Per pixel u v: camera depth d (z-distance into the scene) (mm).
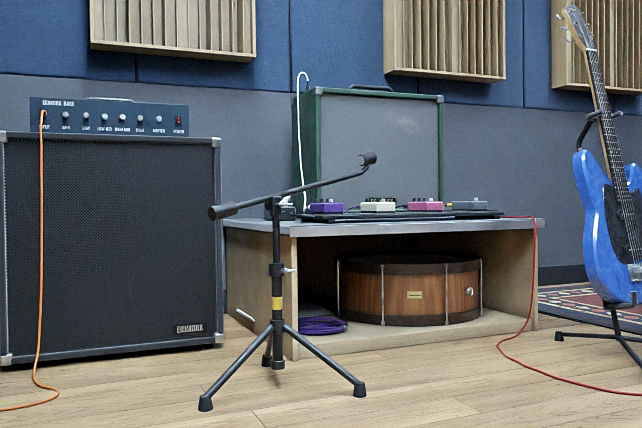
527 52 2902
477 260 1971
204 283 1757
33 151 1557
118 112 1718
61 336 1591
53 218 1579
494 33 2718
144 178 1685
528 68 2906
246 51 2272
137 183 1662
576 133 3036
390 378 1447
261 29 2366
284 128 2410
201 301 1765
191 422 1172
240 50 2274
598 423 1143
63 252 1590
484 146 2808
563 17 1737
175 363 1606
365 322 1912
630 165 1692
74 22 2094
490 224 1836
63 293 1591
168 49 2126
